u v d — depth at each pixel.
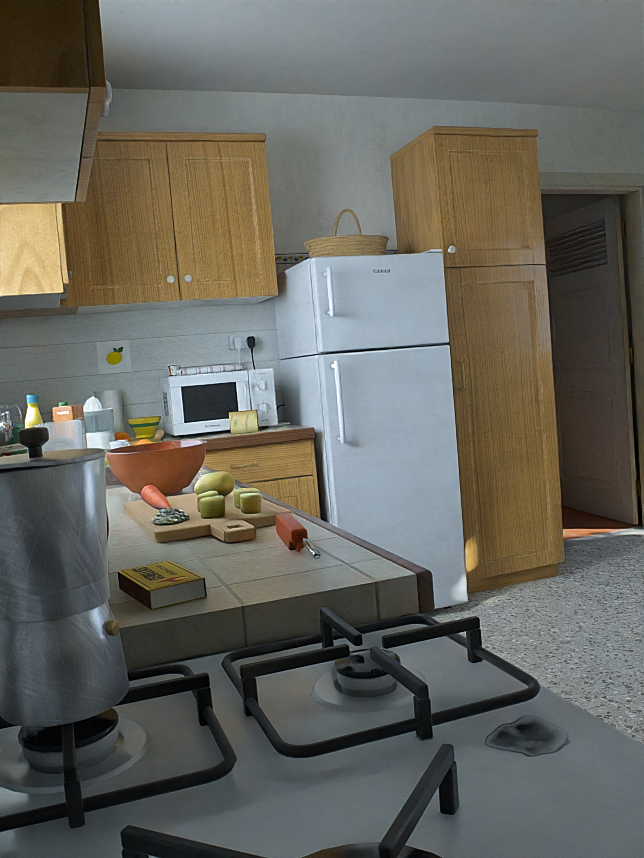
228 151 3.342
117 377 3.541
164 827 0.479
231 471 3.133
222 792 0.515
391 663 0.610
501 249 3.630
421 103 3.994
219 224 3.344
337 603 0.833
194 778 0.509
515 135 3.615
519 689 0.636
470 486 3.624
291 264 3.790
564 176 4.288
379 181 3.934
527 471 3.726
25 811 0.479
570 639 3.005
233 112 3.672
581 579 3.776
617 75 3.846
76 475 0.543
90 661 0.551
